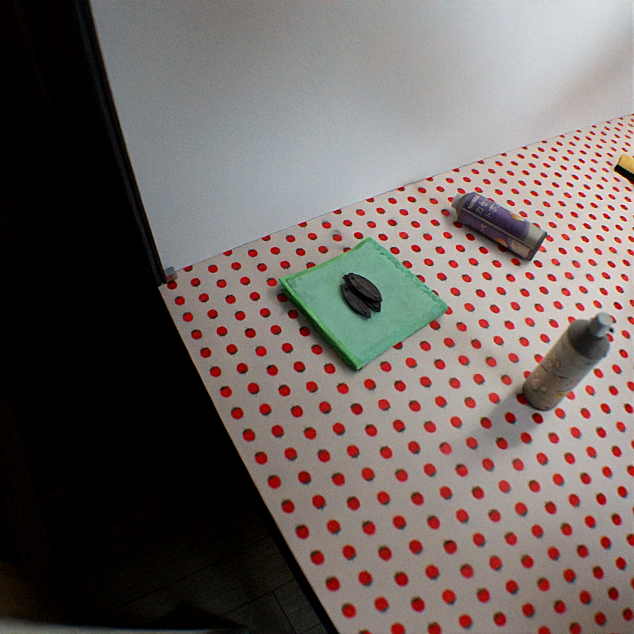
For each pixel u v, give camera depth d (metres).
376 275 0.866
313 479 0.674
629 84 1.200
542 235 0.881
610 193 1.082
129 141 0.644
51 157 1.292
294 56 0.673
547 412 0.740
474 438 0.714
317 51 0.685
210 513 1.415
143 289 1.910
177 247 0.848
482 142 1.070
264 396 0.748
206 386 0.754
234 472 1.495
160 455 1.516
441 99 0.896
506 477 0.678
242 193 0.832
